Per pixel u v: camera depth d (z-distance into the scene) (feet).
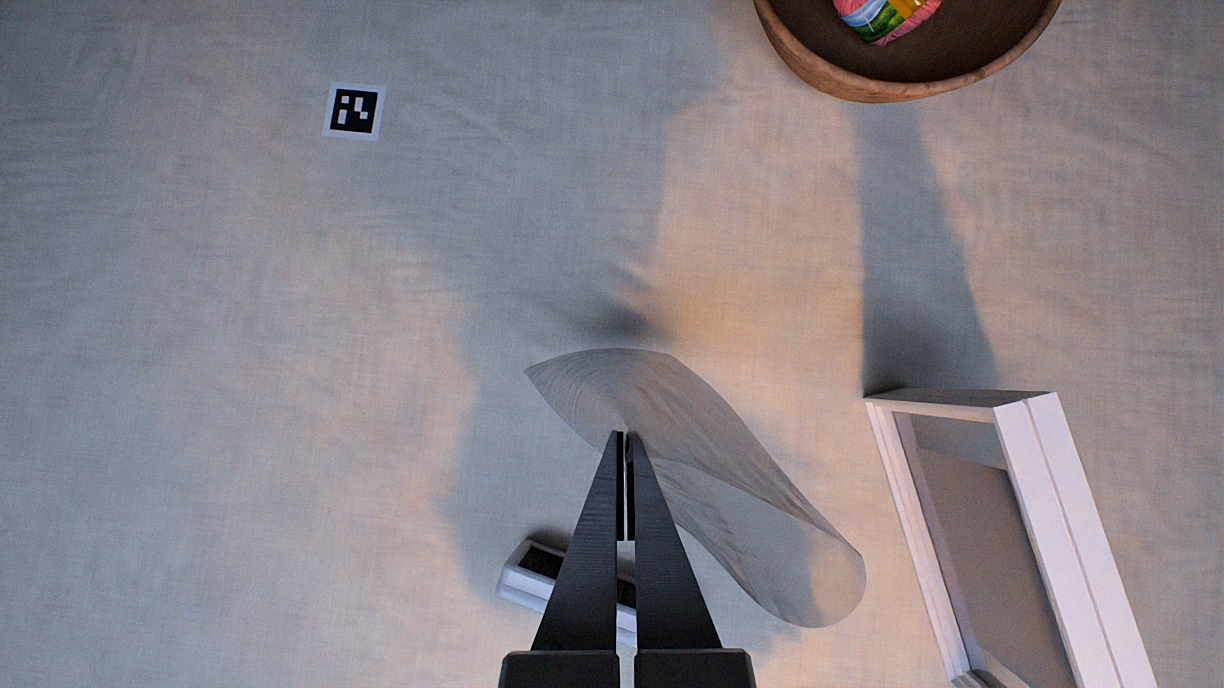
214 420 1.905
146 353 1.940
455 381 1.885
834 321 1.854
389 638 1.808
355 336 1.915
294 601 1.832
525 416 1.863
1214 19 1.906
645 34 1.985
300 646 1.817
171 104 2.033
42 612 1.862
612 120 1.957
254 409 1.904
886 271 1.864
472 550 1.826
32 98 2.058
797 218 1.894
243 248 1.965
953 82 1.482
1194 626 1.713
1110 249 1.841
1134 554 1.741
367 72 2.014
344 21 2.038
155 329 1.947
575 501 1.828
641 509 0.473
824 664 1.745
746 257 1.888
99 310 1.963
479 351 1.892
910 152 1.902
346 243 1.951
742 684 0.344
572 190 1.937
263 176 1.989
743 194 1.911
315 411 1.894
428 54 2.011
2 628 1.862
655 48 1.978
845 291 1.862
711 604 1.778
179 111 2.029
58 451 1.917
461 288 1.917
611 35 1.990
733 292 1.877
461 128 1.977
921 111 1.915
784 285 1.873
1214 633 1.709
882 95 1.533
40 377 1.947
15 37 2.087
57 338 1.959
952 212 1.875
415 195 1.959
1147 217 1.846
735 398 1.841
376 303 1.924
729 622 1.770
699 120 1.944
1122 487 1.763
